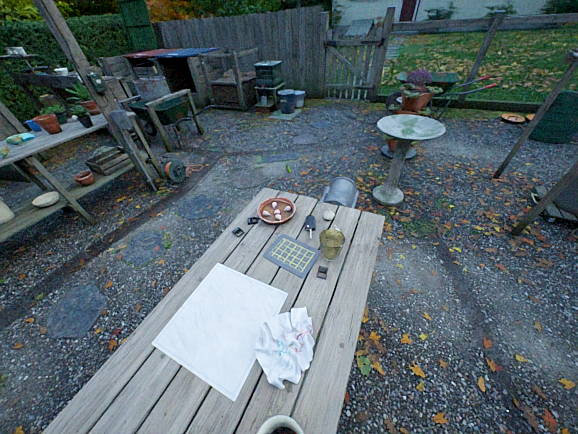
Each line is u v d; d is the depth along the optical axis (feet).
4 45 13.810
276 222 2.928
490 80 16.032
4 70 13.989
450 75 11.583
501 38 29.500
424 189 7.573
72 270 5.998
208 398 1.694
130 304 5.167
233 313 2.162
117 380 1.819
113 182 9.300
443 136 10.393
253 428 1.555
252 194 8.030
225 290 2.350
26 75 11.986
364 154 9.635
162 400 1.703
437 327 4.388
